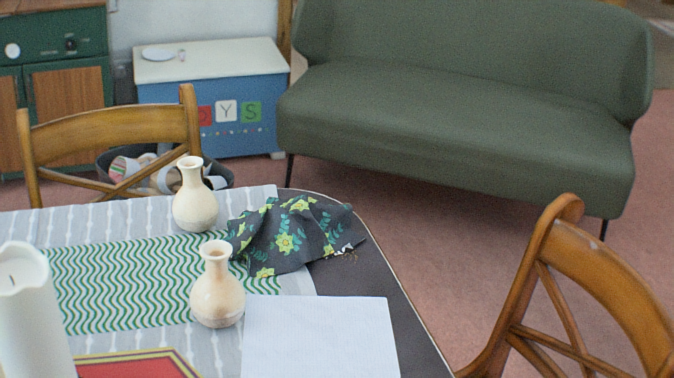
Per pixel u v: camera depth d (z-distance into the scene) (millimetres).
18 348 651
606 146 2243
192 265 1084
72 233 1136
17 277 673
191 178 1119
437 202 2746
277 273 1073
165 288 1029
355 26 2788
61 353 696
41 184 2694
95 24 2395
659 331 924
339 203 1275
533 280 1211
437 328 2097
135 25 2910
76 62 2425
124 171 1908
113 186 1490
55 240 1114
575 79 2593
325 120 2411
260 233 1118
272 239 1098
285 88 2827
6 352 655
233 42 3007
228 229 1161
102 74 2481
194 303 935
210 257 902
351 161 2456
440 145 2311
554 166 2209
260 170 2894
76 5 2325
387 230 2558
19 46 2338
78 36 2397
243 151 2915
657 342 921
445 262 2400
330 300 1031
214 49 2920
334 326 982
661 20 5675
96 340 917
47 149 1374
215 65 2756
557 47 2582
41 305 649
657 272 2375
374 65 2733
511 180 2281
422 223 2610
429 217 2648
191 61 2786
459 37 2694
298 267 1099
